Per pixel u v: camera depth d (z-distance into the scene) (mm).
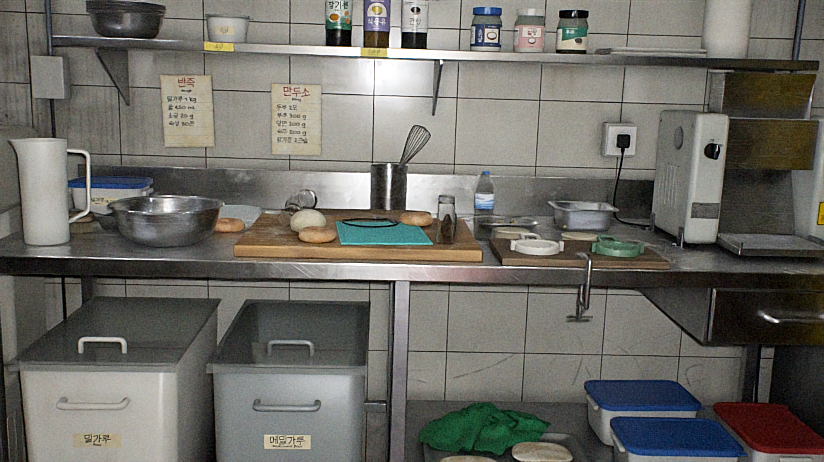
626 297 2581
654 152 2497
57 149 1850
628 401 2297
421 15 2225
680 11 2420
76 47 2243
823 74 2471
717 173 2035
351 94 2430
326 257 1825
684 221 2074
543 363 2612
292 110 2429
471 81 2436
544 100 2455
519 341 2596
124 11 2120
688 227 2062
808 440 2090
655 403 2290
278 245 1823
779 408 2289
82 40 2093
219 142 2443
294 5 2377
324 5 2380
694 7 2419
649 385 2424
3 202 2150
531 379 2621
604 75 2447
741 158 2055
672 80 2457
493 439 2266
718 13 2234
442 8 2393
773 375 2584
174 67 2397
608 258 1845
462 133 2464
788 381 2492
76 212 2025
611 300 2581
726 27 2228
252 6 2373
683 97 2468
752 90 2071
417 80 2430
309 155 2460
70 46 2142
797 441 2082
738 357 2632
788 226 2150
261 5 2373
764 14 2431
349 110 2439
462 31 2408
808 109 2090
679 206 2110
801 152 2058
